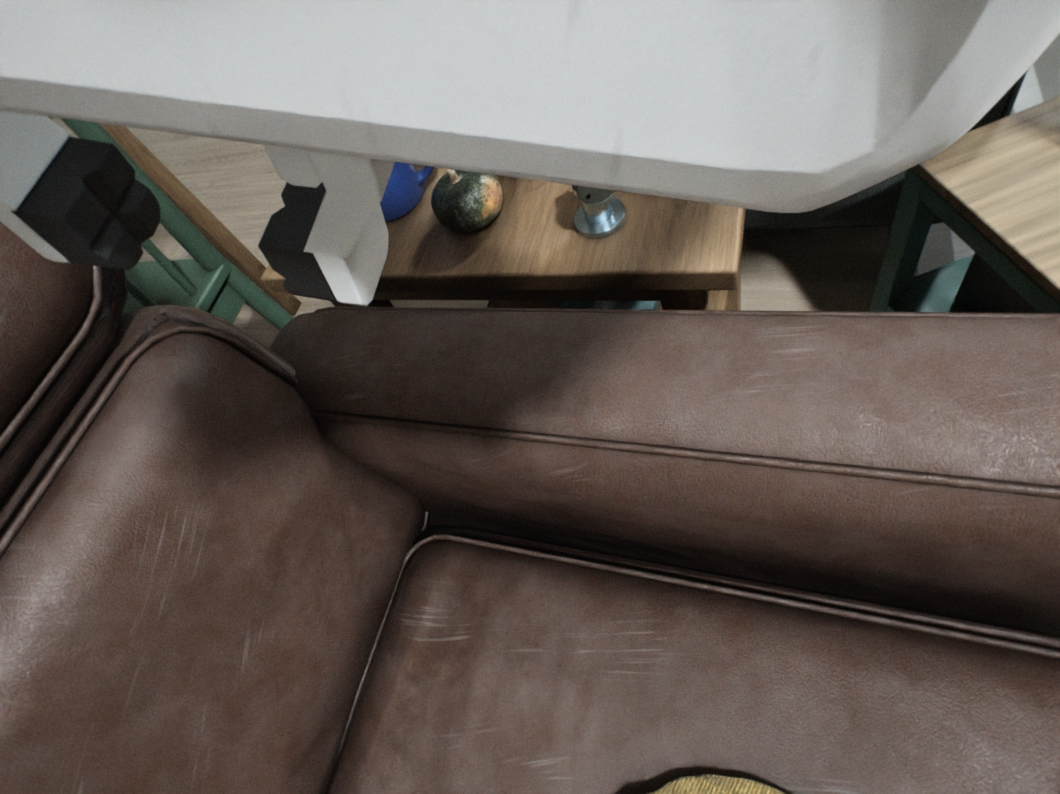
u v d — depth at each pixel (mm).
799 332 366
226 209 1942
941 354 329
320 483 474
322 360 492
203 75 53
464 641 465
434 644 472
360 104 53
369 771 436
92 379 375
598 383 392
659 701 399
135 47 52
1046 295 559
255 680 418
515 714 417
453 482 483
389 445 471
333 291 103
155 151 2403
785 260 1120
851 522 342
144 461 366
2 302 303
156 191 787
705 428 358
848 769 348
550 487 422
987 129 660
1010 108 733
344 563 489
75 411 365
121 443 364
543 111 51
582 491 412
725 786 348
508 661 441
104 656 337
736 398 355
